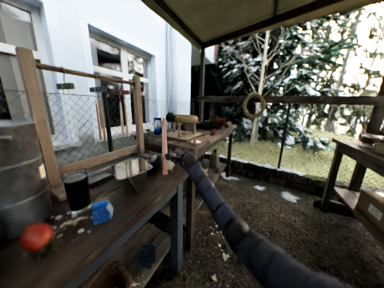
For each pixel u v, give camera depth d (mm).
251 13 1628
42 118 527
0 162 348
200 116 2449
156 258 867
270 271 278
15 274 309
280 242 1230
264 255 305
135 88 897
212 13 1539
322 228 1392
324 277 220
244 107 1838
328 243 1238
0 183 353
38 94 510
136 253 892
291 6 1582
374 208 1058
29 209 404
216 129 1553
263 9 1586
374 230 1003
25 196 394
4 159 352
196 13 1521
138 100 914
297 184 2007
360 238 1298
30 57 483
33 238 332
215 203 487
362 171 1452
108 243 410
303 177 1955
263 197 1839
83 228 426
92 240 390
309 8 1494
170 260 1056
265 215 1533
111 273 754
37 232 340
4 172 355
